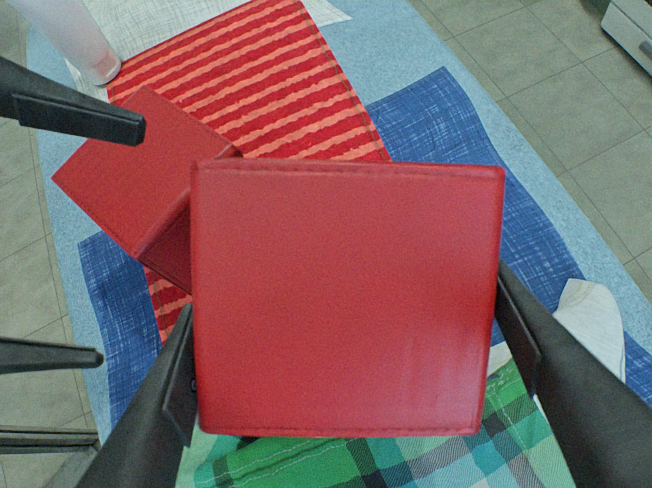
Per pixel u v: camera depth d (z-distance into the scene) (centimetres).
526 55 144.2
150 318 32.2
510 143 33.7
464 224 11.9
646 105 131.4
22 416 120.8
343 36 40.0
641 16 123.0
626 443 8.0
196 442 28.2
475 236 12.0
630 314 27.8
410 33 39.2
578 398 9.1
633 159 125.2
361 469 24.0
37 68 44.8
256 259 11.9
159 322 31.8
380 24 40.0
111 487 9.1
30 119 14.2
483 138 34.1
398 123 35.6
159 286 32.8
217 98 38.9
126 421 10.6
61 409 120.2
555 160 128.5
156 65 41.6
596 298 26.8
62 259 35.3
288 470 24.4
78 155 24.9
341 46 39.6
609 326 26.0
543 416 24.5
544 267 29.8
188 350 13.0
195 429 28.6
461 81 36.5
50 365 11.4
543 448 23.7
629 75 136.3
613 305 26.6
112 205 23.2
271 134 36.5
